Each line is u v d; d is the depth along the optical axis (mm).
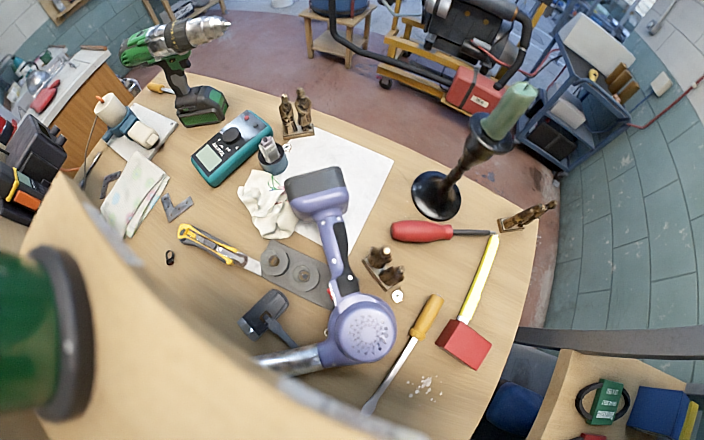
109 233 84
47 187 197
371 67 1723
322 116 447
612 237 723
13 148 175
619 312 531
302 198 288
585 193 1031
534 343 312
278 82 1660
